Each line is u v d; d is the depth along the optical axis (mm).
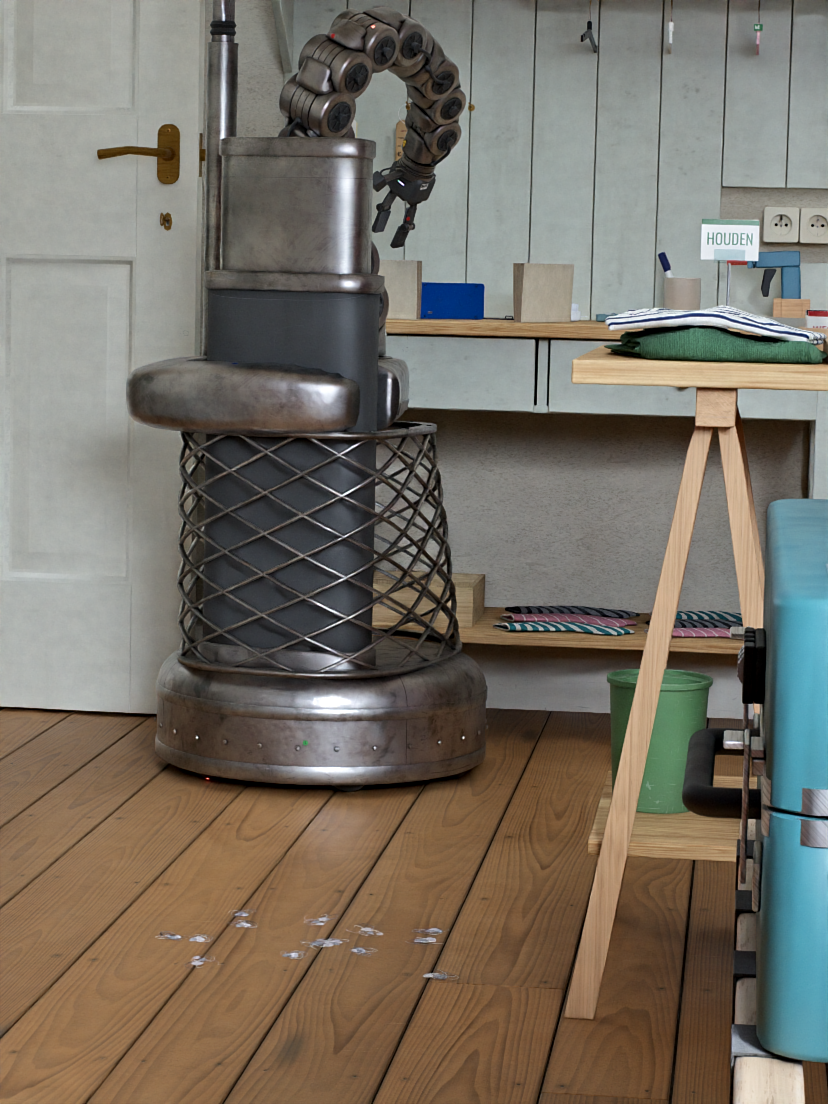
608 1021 3175
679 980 3365
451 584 4713
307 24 5306
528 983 3334
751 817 1443
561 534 5361
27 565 5203
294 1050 3028
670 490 5327
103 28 5074
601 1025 3157
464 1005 3228
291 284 4402
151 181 5083
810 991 1266
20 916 3610
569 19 5245
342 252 4404
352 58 4492
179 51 5051
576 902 3765
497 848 4101
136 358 5121
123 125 5082
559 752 4923
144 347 5116
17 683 5219
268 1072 2944
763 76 5212
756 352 3065
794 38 5198
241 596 4487
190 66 5051
